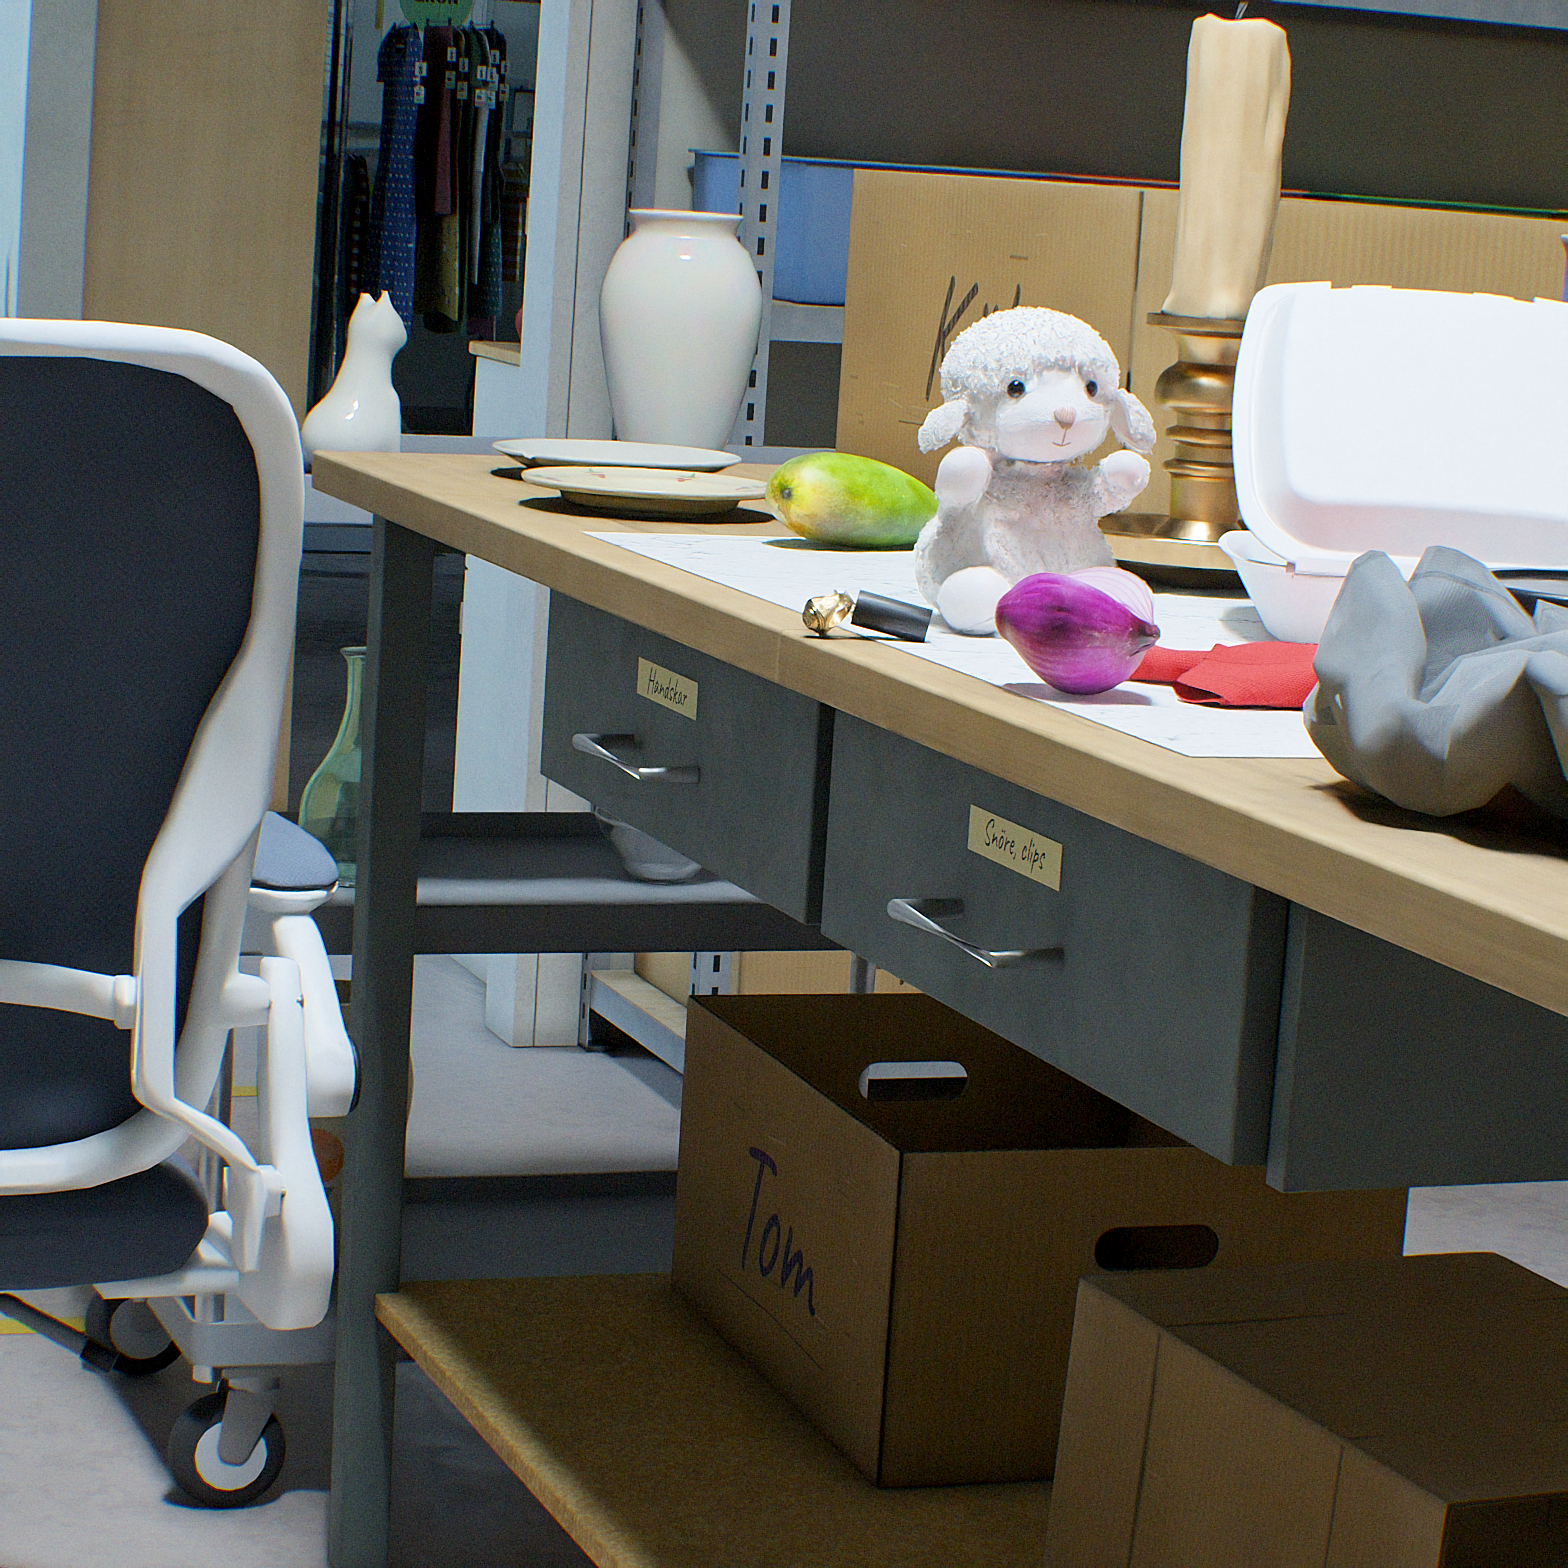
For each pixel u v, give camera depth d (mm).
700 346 3417
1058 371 2194
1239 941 1729
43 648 2420
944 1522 2733
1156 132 5301
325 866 2657
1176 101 5304
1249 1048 1730
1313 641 2232
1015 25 5207
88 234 6465
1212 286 2490
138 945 2445
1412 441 2219
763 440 5182
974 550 2208
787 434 5192
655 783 2451
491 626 5542
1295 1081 1718
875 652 2095
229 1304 3461
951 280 3032
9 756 2453
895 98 5167
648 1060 5166
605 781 2542
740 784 2311
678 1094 4993
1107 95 5268
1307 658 1994
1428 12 4910
